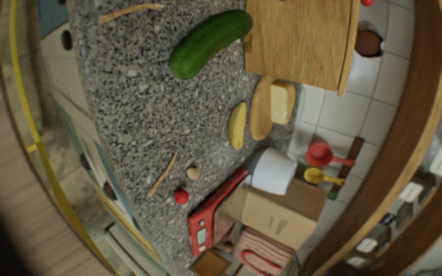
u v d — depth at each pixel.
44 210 0.112
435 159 0.259
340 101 0.542
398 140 0.378
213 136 0.370
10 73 0.540
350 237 0.462
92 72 0.156
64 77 0.437
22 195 0.095
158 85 0.228
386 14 0.342
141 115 0.221
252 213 0.694
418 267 0.430
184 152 0.312
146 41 0.193
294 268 0.979
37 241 0.106
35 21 0.557
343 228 0.585
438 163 0.253
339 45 0.249
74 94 0.418
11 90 0.567
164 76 0.231
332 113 0.575
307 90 0.598
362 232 0.417
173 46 0.226
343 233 0.554
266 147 0.589
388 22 0.349
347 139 0.574
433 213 0.332
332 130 0.597
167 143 0.272
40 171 0.779
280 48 0.312
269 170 0.526
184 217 0.376
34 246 0.102
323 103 0.581
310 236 0.860
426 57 0.246
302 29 0.273
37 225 0.107
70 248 0.137
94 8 0.134
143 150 0.239
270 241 0.749
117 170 0.215
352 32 0.230
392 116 0.446
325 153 0.615
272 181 0.521
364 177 0.574
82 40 0.138
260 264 0.785
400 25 0.327
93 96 0.166
